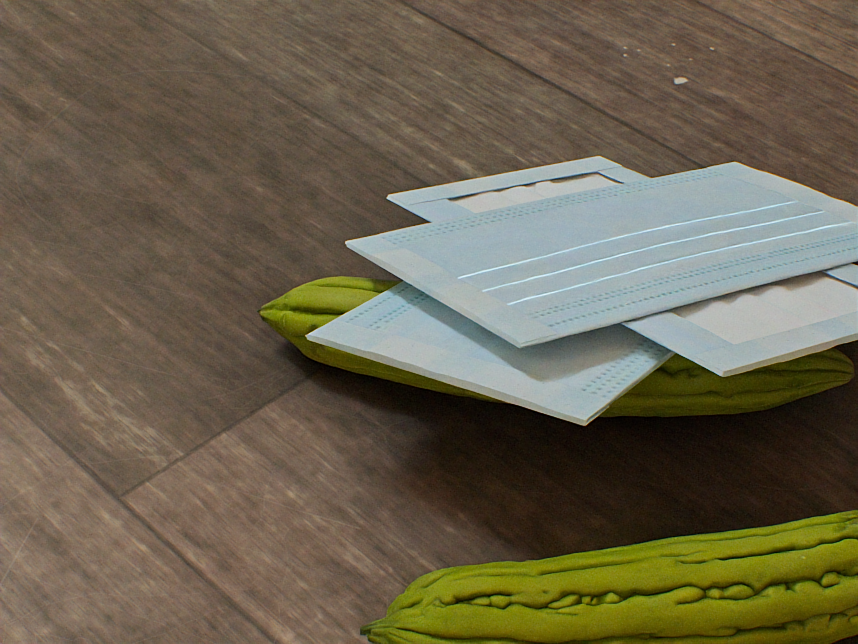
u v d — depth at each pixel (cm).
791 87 66.9
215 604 47.4
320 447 52.0
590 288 49.4
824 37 69.7
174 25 70.8
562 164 61.8
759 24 70.5
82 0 72.5
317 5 71.9
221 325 56.4
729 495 50.4
